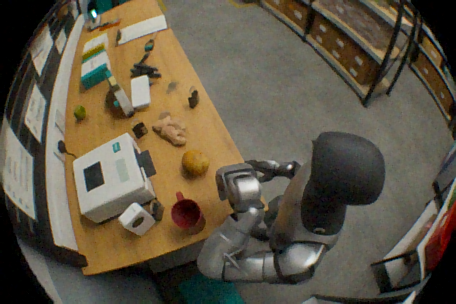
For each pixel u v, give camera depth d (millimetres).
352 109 2021
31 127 517
